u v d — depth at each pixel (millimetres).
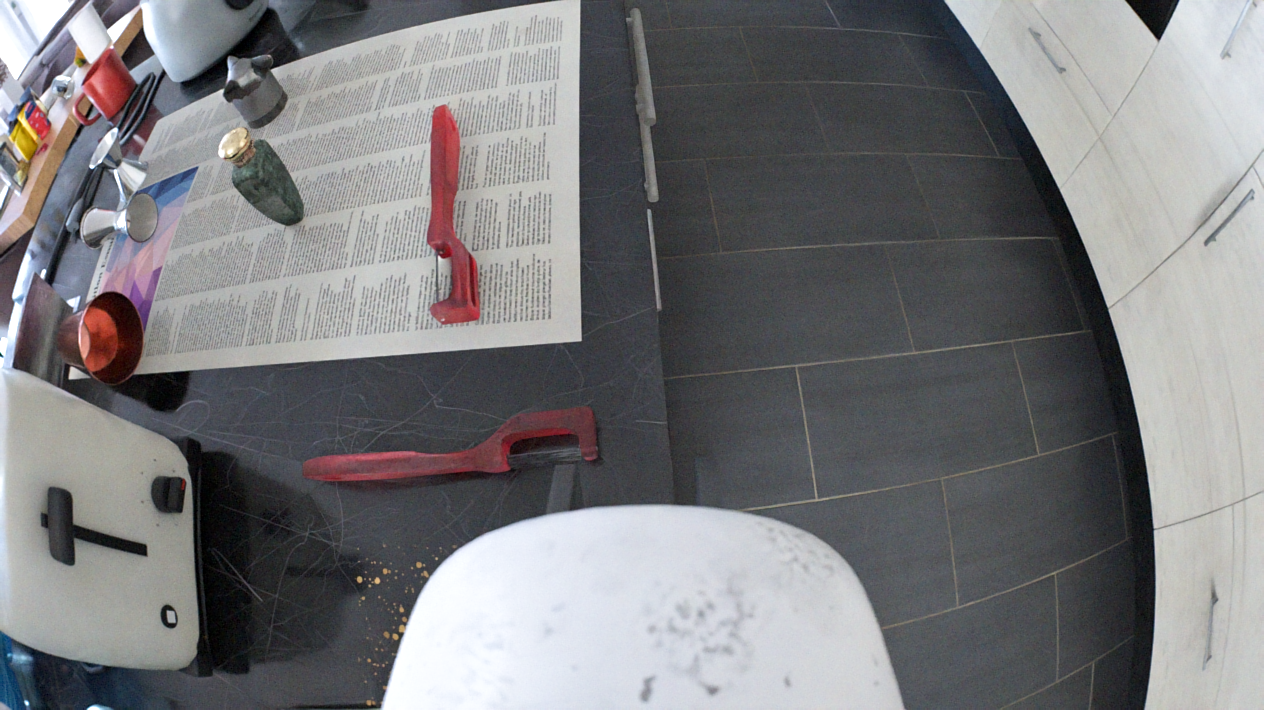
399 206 361
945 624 990
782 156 1481
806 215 1401
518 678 52
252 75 369
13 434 116
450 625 62
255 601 259
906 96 1574
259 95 386
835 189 1431
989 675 923
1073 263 1292
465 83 407
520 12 443
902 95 1576
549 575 64
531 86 400
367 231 355
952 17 1658
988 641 958
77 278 376
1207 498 665
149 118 465
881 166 1459
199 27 414
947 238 1360
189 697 225
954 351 1236
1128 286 999
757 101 1569
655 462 287
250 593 261
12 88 1290
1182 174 725
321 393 311
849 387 1218
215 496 285
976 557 1041
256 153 296
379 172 376
